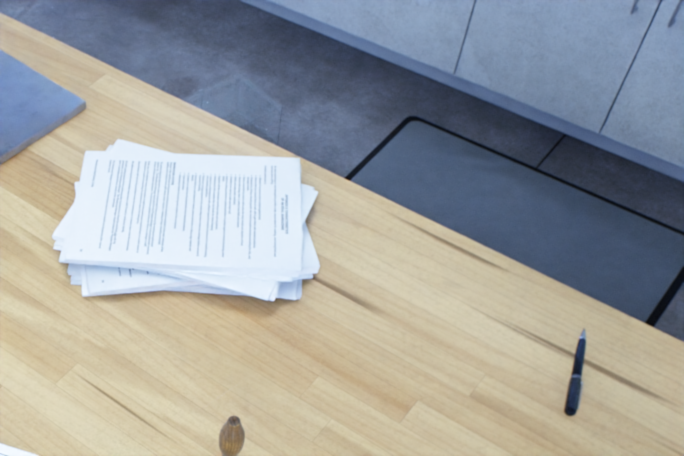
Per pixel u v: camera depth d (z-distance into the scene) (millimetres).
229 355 1150
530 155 2756
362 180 2715
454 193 2664
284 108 2943
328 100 2956
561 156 2746
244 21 3239
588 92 2587
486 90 2891
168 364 1146
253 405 1103
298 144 2837
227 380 1127
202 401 1111
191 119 1427
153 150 1333
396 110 2910
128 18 3286
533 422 1070
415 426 1075
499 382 1106
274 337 1164
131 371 1143
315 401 1102
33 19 3311
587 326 1149
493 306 1176
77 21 3290
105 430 1093
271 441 1072
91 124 1432
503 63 2702
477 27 2686
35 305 1215
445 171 2721
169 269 1189
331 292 1203
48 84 1472
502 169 2714
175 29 3231
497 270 1212
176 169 1289
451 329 1157
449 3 2696
